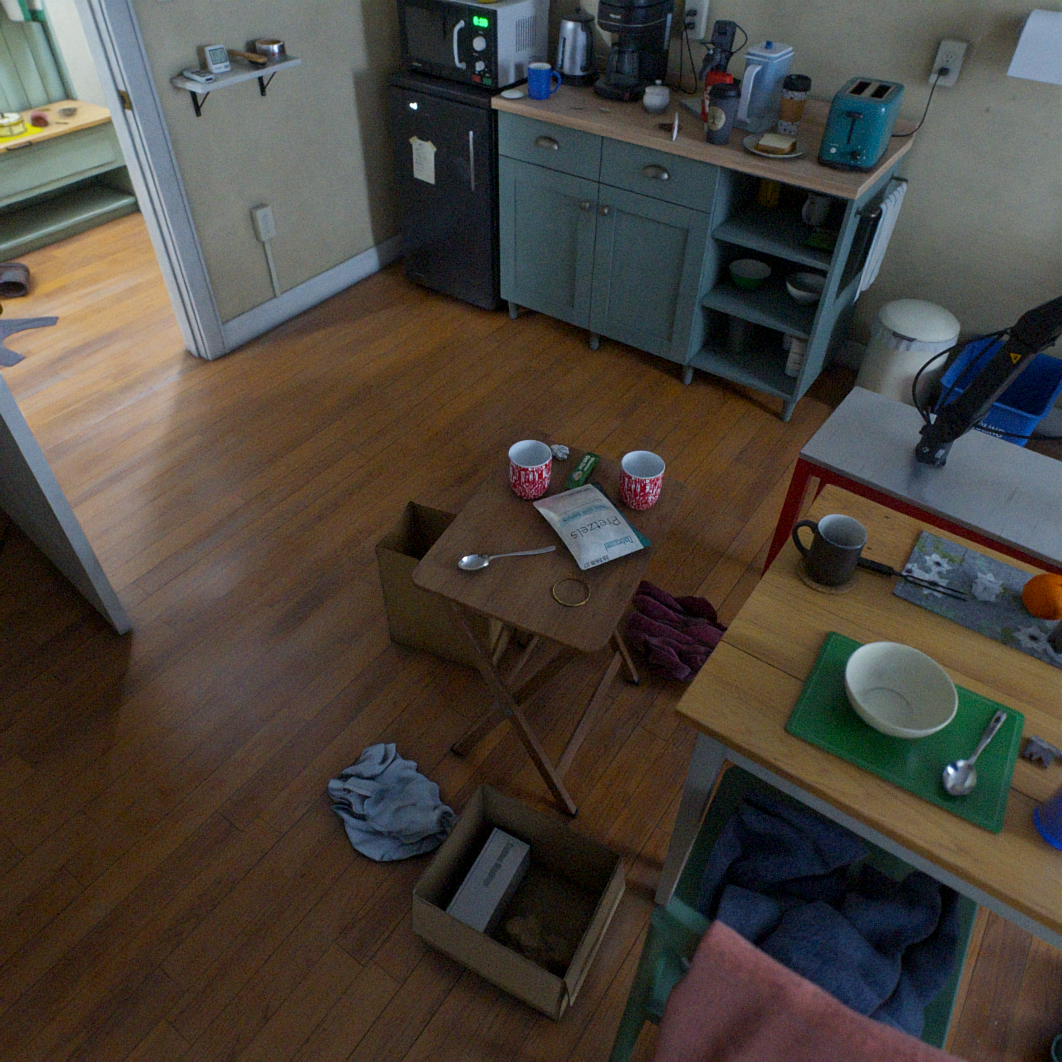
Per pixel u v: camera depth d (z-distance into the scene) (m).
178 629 2.200
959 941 1.228
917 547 1.426
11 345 3.199
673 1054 1.060
